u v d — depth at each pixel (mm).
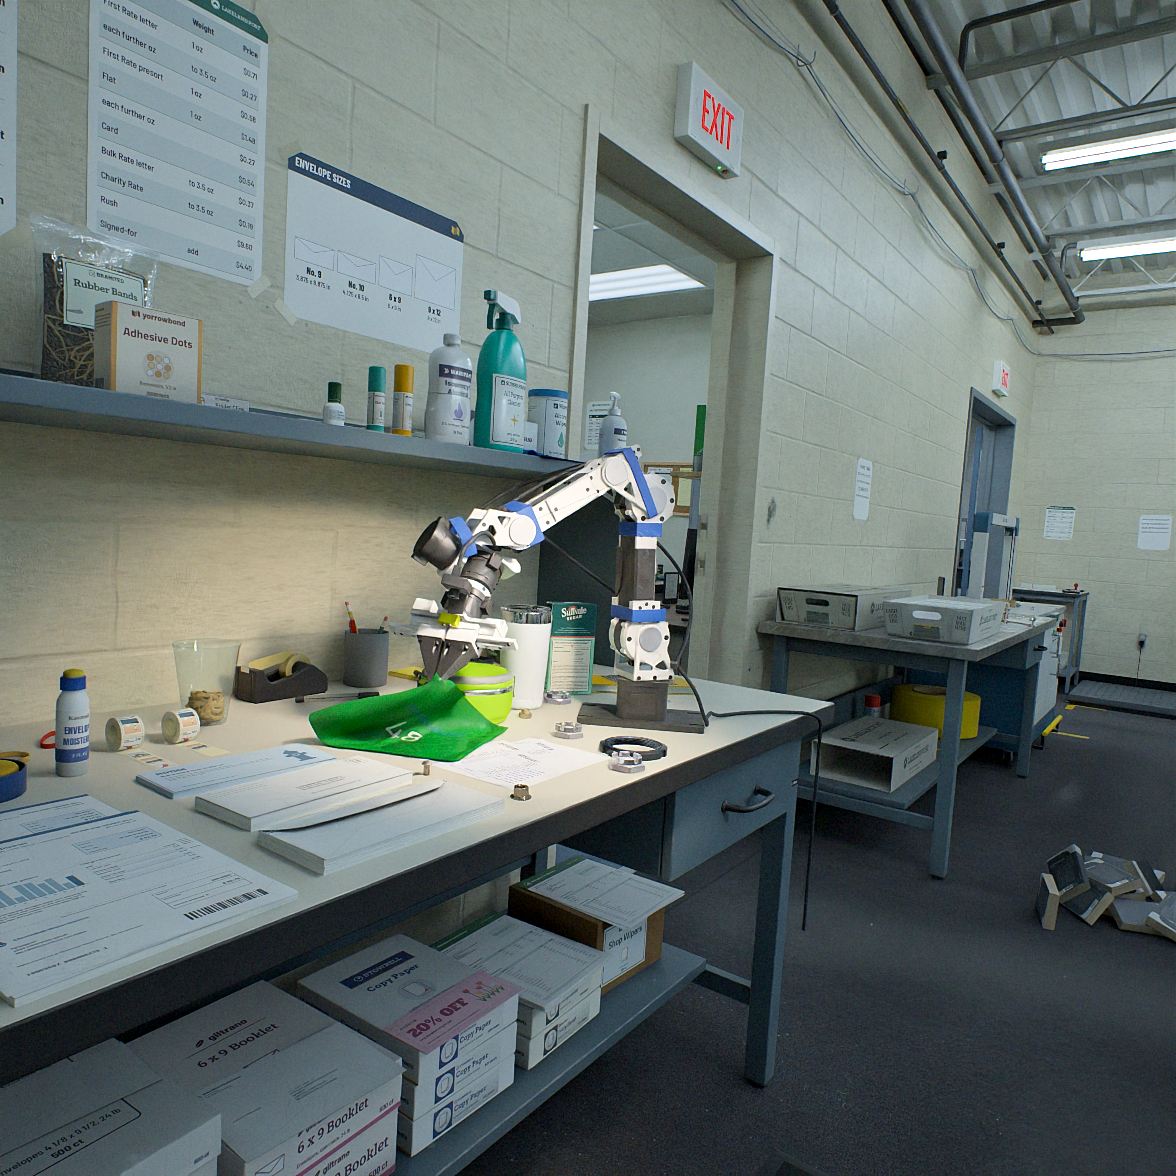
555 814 982
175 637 1389
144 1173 885
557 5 1985
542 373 2069
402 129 1659
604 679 1740
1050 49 3900
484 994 1350
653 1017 1985
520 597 2083
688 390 6421
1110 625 7097
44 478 1211
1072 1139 1659
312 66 1489
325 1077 1119
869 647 3015
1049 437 7318
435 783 1002
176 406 1047
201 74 1334
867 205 3728
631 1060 1821
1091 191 5421
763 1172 1520
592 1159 1531
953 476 5411
